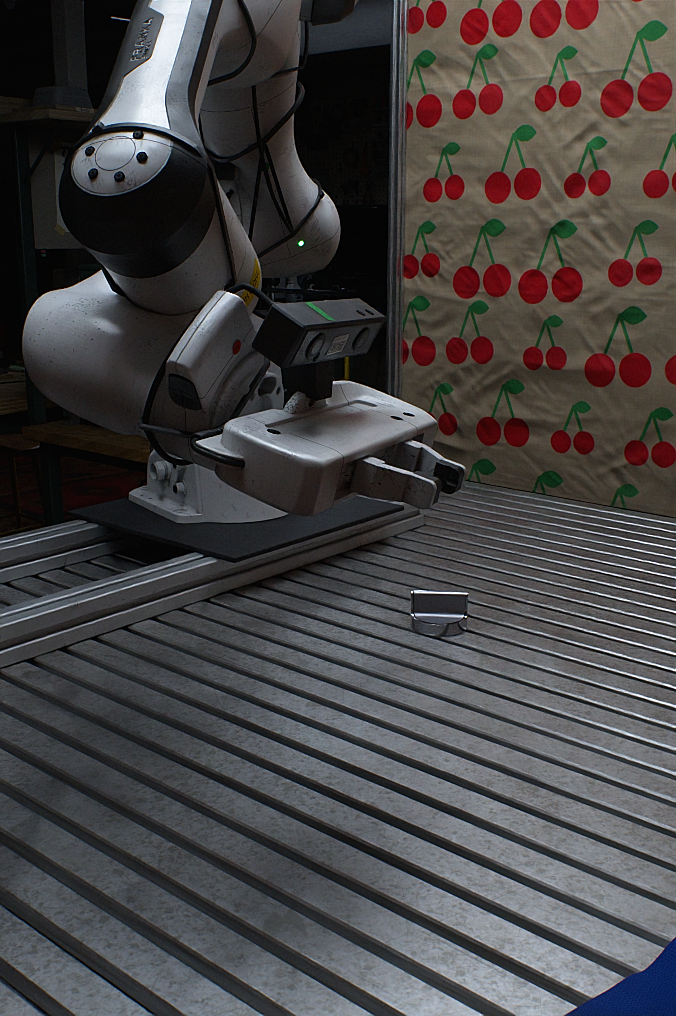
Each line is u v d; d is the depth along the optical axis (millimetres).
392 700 895
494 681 932
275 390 722
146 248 663
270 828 702
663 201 1395
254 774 772
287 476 601
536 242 1526
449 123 1583
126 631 1046
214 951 582
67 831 716
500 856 671
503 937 594
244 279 753
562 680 934
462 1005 542
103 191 652
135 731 837
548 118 1479
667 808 727
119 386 711
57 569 1236
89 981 559
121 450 2389
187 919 609
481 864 673
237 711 873
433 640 1024
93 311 731
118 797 740
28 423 2850
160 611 1089
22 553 1197
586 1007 539
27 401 2634
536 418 1579
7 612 981
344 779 765
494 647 1008
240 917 611
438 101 1588
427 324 1676
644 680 939
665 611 1111
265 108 1105
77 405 736
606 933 598
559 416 1553
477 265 1597
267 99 1099
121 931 599
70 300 744
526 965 572
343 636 1034
